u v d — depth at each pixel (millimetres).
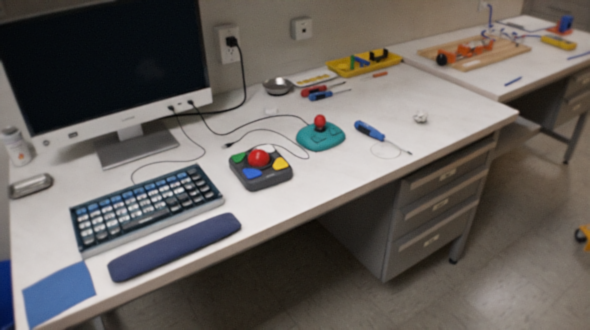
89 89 981
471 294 1547
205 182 955
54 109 953
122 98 1040
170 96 1111
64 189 964
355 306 1523
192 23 1051
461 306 1502
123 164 1053
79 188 967
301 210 888
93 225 829
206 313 1507
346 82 1474
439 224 1328
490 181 2160
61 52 903
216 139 1150
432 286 1589
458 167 1268
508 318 1444
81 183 984
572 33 1976
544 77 1465
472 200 1416
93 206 878
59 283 719
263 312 1509
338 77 1515
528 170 2237
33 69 884
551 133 2301
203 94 1166
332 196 926
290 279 1641
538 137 2542
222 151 1096
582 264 1639
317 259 1729
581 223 1854
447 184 1277
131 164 1052
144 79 1050
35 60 878
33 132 945
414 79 1491
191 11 1033
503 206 1983
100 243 796
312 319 1480
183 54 1078
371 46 1710
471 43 1599
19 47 845
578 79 1700
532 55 1668
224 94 1407
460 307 1499
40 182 987
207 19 1258
